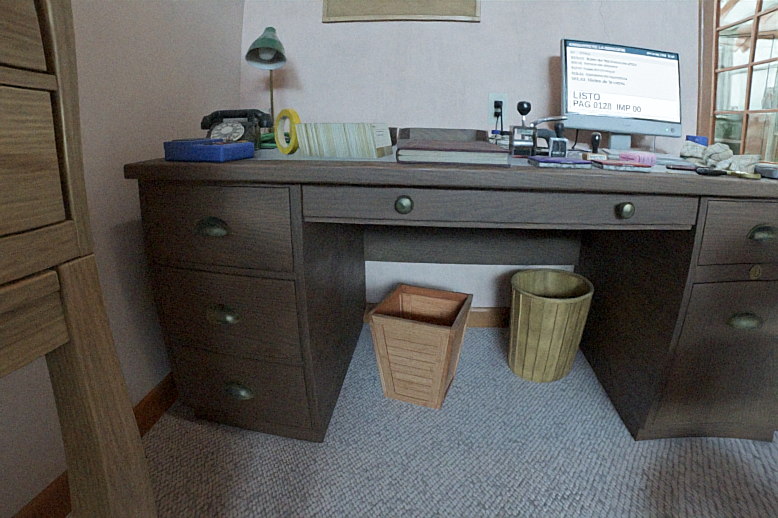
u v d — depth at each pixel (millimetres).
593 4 1340
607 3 1334
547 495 723
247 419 868
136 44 830
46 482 627
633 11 1331
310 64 1448
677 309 760
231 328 816
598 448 851
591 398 1068
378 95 1456
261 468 784
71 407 313
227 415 871
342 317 1136
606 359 1105
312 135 857
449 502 721
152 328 933
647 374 844
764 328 747
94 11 684
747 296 735
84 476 328
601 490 721
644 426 812
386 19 1388
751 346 757
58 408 314
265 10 1417
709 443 827
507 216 739
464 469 824
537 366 1168
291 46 1439
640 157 813
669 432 846
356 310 1364
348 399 1105
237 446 844
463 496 737
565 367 1176
